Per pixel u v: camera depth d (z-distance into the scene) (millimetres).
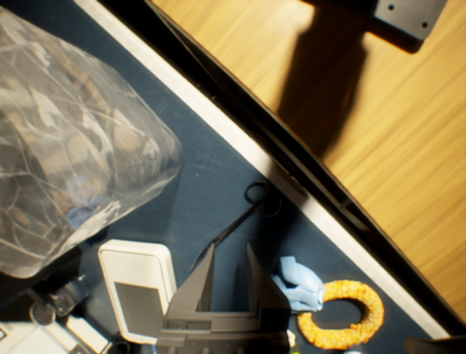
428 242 203
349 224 1057
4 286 185
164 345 92
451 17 158
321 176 1033
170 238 251
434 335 220
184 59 1026
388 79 179
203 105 211
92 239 276
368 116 190
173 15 200
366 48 177
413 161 190
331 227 214
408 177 194
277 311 110
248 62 198
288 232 224
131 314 260
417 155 188
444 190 190
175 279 264
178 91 212
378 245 563
